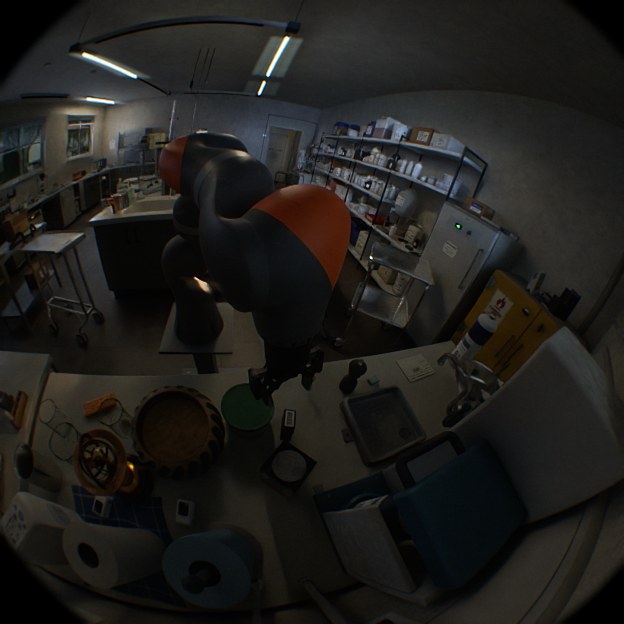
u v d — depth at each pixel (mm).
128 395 460
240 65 2210
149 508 271
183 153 306
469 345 795
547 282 1328
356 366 611
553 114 782
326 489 438
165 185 1809
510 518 135
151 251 1637
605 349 496
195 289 785
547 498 120
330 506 384
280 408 589
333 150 4046
